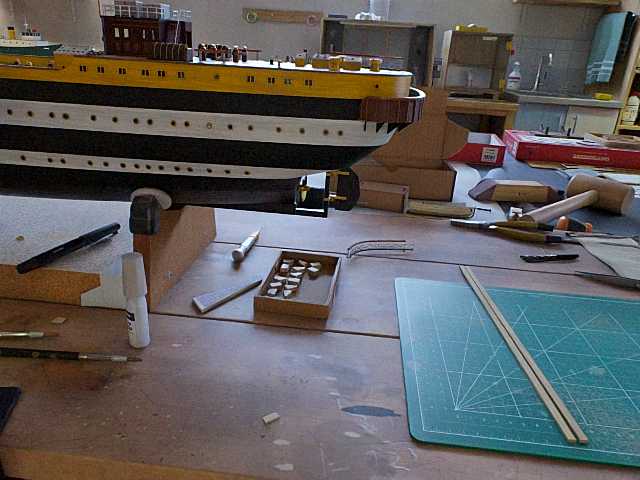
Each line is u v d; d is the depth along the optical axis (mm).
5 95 440
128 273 405
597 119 2579
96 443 329
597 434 362
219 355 429
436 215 890
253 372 410
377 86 431
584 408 388
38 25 3197
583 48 2927
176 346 438
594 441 355
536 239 738
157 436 338
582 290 595
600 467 336
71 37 3205
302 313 498
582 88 3008
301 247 670
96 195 485
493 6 2902
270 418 359
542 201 1024
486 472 326
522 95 2572
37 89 435
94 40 3197
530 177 1240
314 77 423
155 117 436
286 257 617
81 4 3123
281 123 433
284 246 670
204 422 353
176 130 439
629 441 357
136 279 408
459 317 511
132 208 465
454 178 970
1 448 323
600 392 408
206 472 314
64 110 440
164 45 432
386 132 449
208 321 480
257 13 3023
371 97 418
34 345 427
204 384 392
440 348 455
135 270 406
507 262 663
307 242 688
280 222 759
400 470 323
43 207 647
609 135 1551
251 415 363
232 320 486
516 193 1012
